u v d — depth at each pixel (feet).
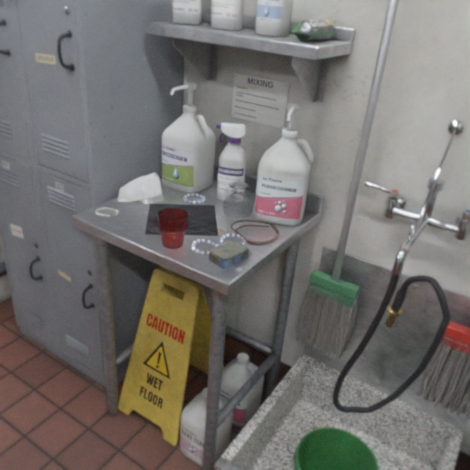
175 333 5.493
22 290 6.667
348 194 4.995
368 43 4.336
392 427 5.651
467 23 3.859
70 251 5.627
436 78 4.132
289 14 4.268
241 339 6.305
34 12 4.472
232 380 5.820
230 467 4.621
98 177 4.959
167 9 5.024
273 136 5.238
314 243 5.454
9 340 7.113
